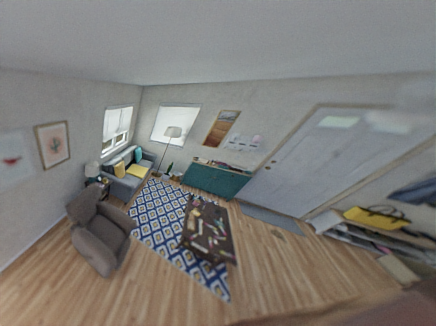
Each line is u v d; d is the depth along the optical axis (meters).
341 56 0.760
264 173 2.422
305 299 1.450
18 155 1.305
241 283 1.577
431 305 0.581
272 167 2.327
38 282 1.605
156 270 1.702
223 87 2.333
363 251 1.880
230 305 1.411
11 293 1.518
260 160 2.390
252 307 1.400
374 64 0.994
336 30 0.438
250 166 2.448
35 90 1.215
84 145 2.153
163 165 3.664
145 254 1.873
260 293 1.497
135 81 2.111
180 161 3.320
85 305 1.426
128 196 2.496
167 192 3.040
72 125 1.764
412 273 1.506
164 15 0.344
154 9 0.319
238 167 2.585
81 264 1.770
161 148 3.510
